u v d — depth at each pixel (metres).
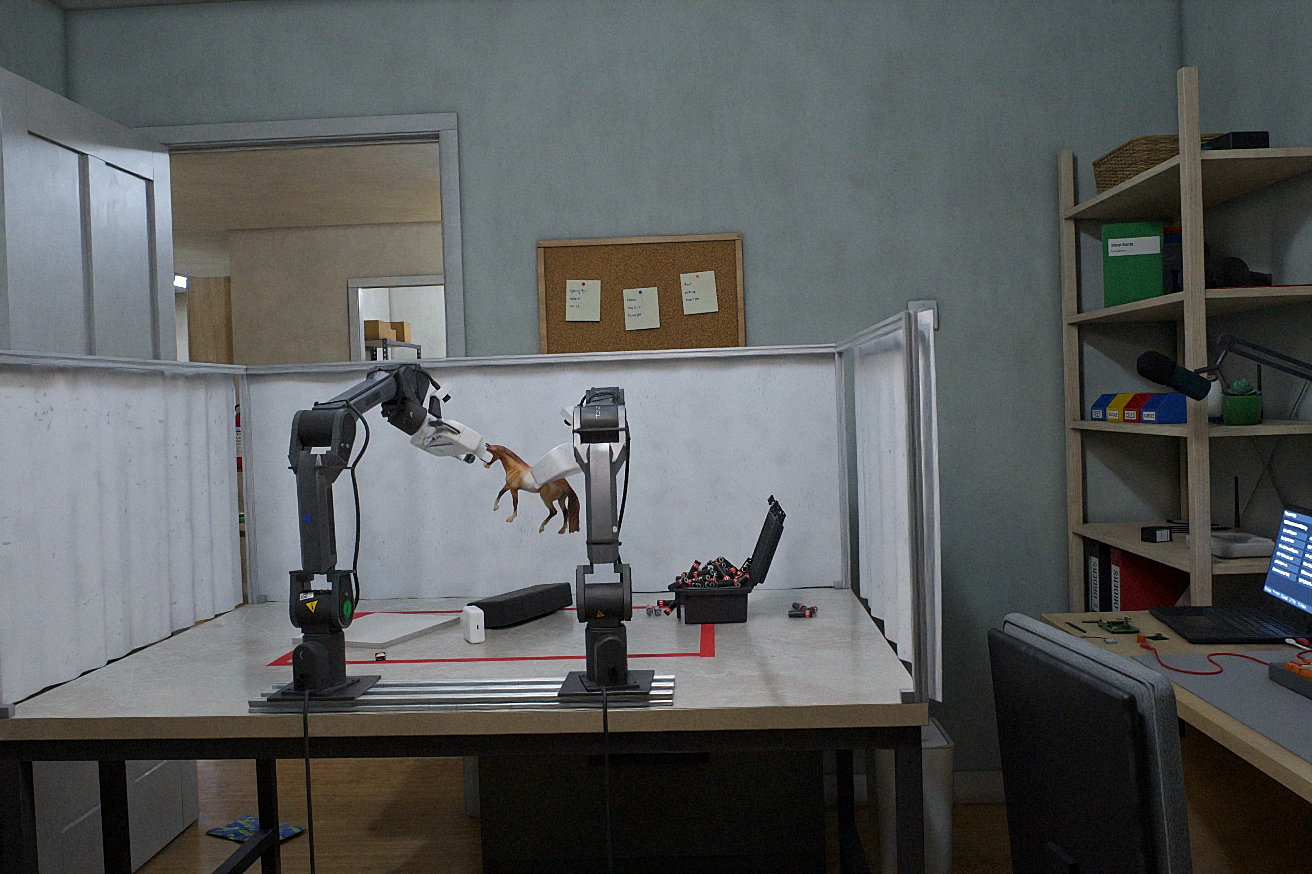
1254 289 2.485
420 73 3.409
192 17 3.425
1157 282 3.017
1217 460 3.214
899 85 3.369
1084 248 3.365
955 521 3.396
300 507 1.793
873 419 2.356
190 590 2.530
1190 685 1.812
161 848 3.231
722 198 3.392
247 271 7.672
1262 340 2.933
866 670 1.916
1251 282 2.731
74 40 3.437
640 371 2.771
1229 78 3.055
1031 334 3.376
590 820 2.940
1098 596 3.260
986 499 3.391
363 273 7.650
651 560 2.781
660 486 2.782
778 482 2.755
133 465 2.311
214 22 3.424
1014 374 3.380
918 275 3.381
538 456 2.795
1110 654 1.388
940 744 2.679
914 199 3.376
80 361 2.061
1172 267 3.006
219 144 3.441
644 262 3.394
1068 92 3.355
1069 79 3.354
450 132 3.398
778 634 2.233
